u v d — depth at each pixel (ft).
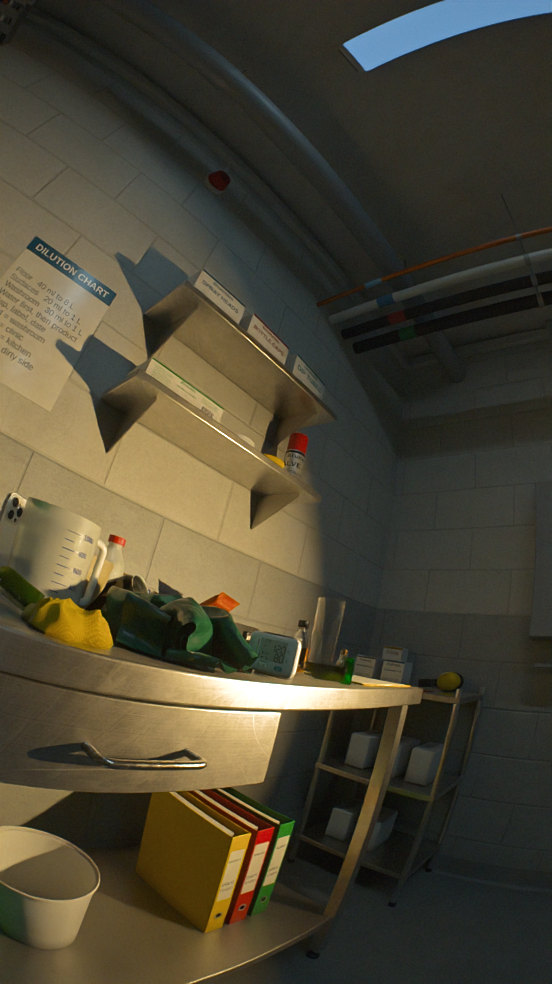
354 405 6.174
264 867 2.057
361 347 6.259
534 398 5.719
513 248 4.840
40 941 0.814
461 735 4.340
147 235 3.563
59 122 2.662
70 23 2.275
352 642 5.587
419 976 1.241
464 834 3.485
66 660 0.991
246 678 1.545
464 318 5.061
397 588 6.088
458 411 6.681
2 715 0.836
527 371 5.980
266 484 4.068
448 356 6.411
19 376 2.623
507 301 4.596
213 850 1.905
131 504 3.307
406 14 2.010
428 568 5.884
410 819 4.075
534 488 5.202
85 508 2.990
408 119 3.540
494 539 5.346
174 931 1.448
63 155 2.768
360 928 2.165
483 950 1.418
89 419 3.074
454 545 5.752
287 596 4.640
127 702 1.147
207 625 1.581
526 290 5.454
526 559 4.882
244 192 4.751
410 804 4.213
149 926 1.432
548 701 3.794
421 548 6.114
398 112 3.484
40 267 2.723
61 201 2.821
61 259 2.867
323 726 4.940
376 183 4.635
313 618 4.962
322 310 5.810
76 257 2.982
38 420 2.742
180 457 3.731
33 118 2.427
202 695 1.327
